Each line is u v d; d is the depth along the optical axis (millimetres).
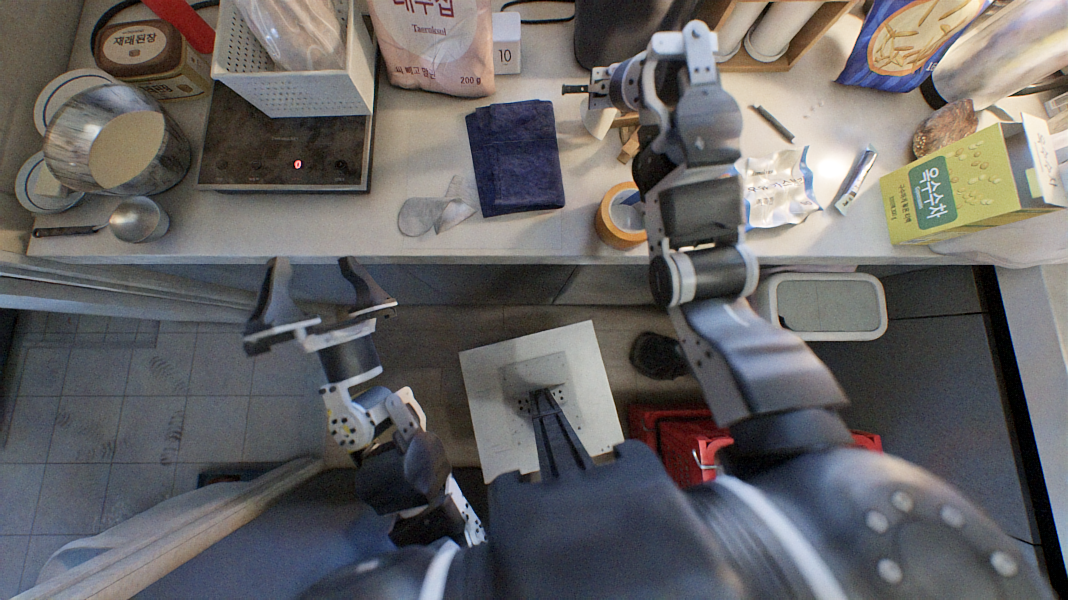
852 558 134
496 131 525
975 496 594
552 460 349
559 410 540
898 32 482
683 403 1270
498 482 239
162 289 724
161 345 1339
